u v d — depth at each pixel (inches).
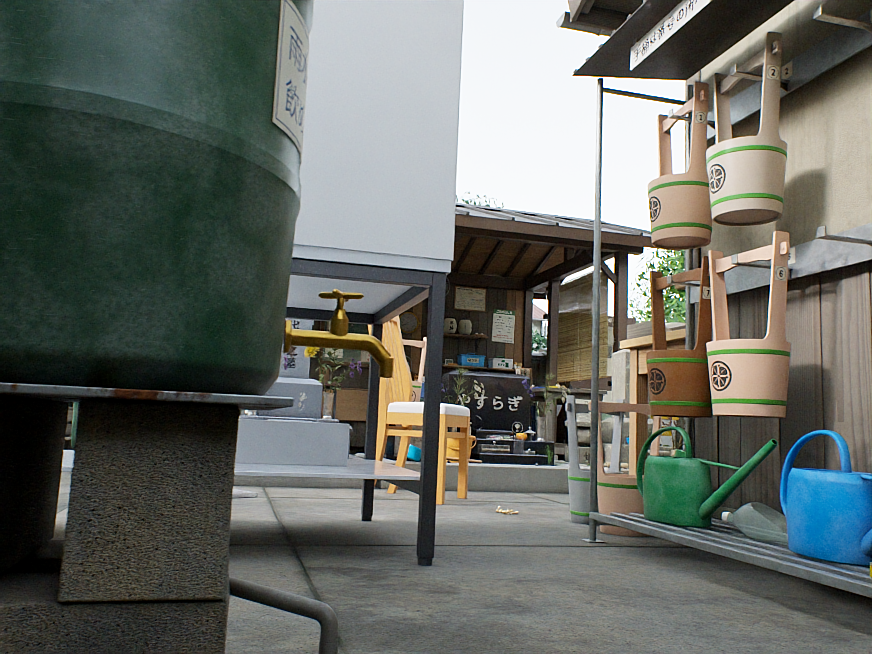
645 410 116.52
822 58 89.16
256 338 33.39
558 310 351.19
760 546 79.23
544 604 64.24
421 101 84.69
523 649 50.78
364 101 82.95
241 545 87.08
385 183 82.47
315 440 93.21
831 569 66.15
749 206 87.19
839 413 84.88
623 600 67.29
